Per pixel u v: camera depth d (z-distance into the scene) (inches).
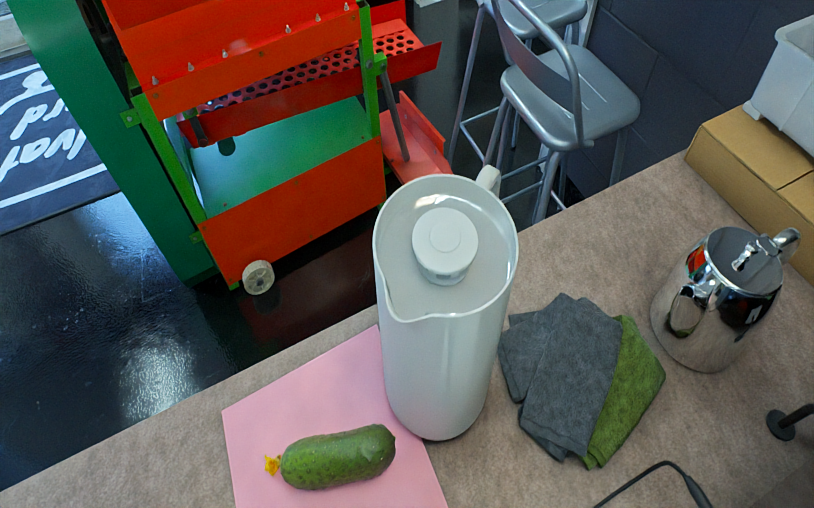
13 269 74.23
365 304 67.54
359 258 72.28
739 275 18.96
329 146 65.94
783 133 27.31
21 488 20.54
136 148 50.30
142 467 20.81
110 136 48.05
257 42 50.33
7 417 60.42
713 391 21.54
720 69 45.46
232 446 21.03
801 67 38.65
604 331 20.45
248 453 20.82
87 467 20.92
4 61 109.17
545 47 102.60
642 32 53.22
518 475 19.90
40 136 92.62
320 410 21.77
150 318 67.89
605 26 58.44
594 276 25.39
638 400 20.53
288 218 66.57
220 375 62.34
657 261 25.75
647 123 56.19
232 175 63.51
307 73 63.64
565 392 20.28
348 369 22.86
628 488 19.42
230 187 62.22
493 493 19.55
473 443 20.73
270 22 50.21
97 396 61.47
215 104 58.36
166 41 45.74
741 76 43.67
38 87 102.41
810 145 26.65
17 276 73.40
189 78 47.66
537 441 20.65
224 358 63.73
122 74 55.05
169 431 21.67
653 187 28.86
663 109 53.35
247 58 49.74
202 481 20.36
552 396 20.37
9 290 71.93
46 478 20.73
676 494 19.21
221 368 62.91
